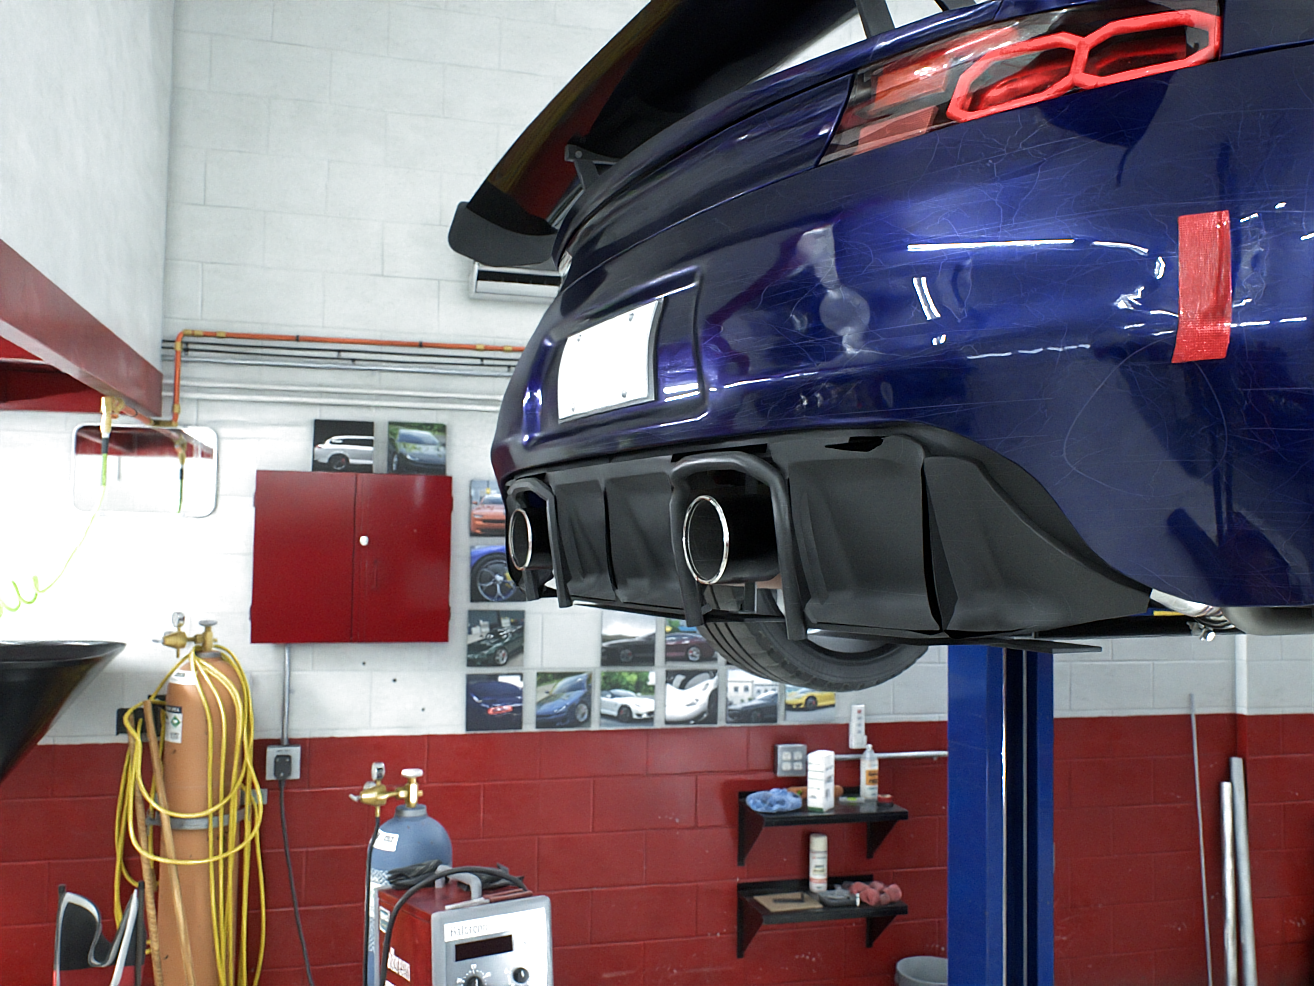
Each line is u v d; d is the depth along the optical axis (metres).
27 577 3.649
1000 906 3.667
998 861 3.671
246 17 3.904
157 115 3.592
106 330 2.947
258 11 3.915
